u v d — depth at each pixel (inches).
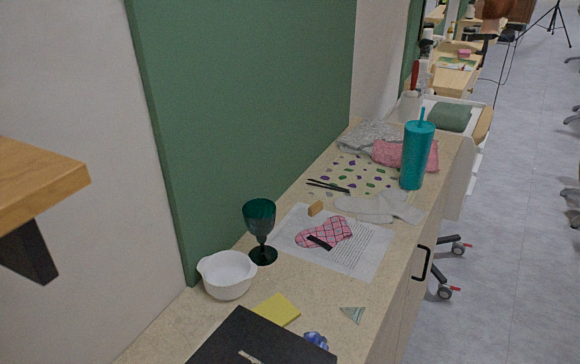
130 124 28.46
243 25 35.48
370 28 65.79
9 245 17.35
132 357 32.98
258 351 28.15
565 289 84.43
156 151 31.21
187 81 31.13
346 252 42.22
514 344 74.25
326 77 53.50
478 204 107.86
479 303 81.71
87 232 27.59
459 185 69.54
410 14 82.74
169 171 31.82
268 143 44.30
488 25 99.62
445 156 57.76
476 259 91.56
